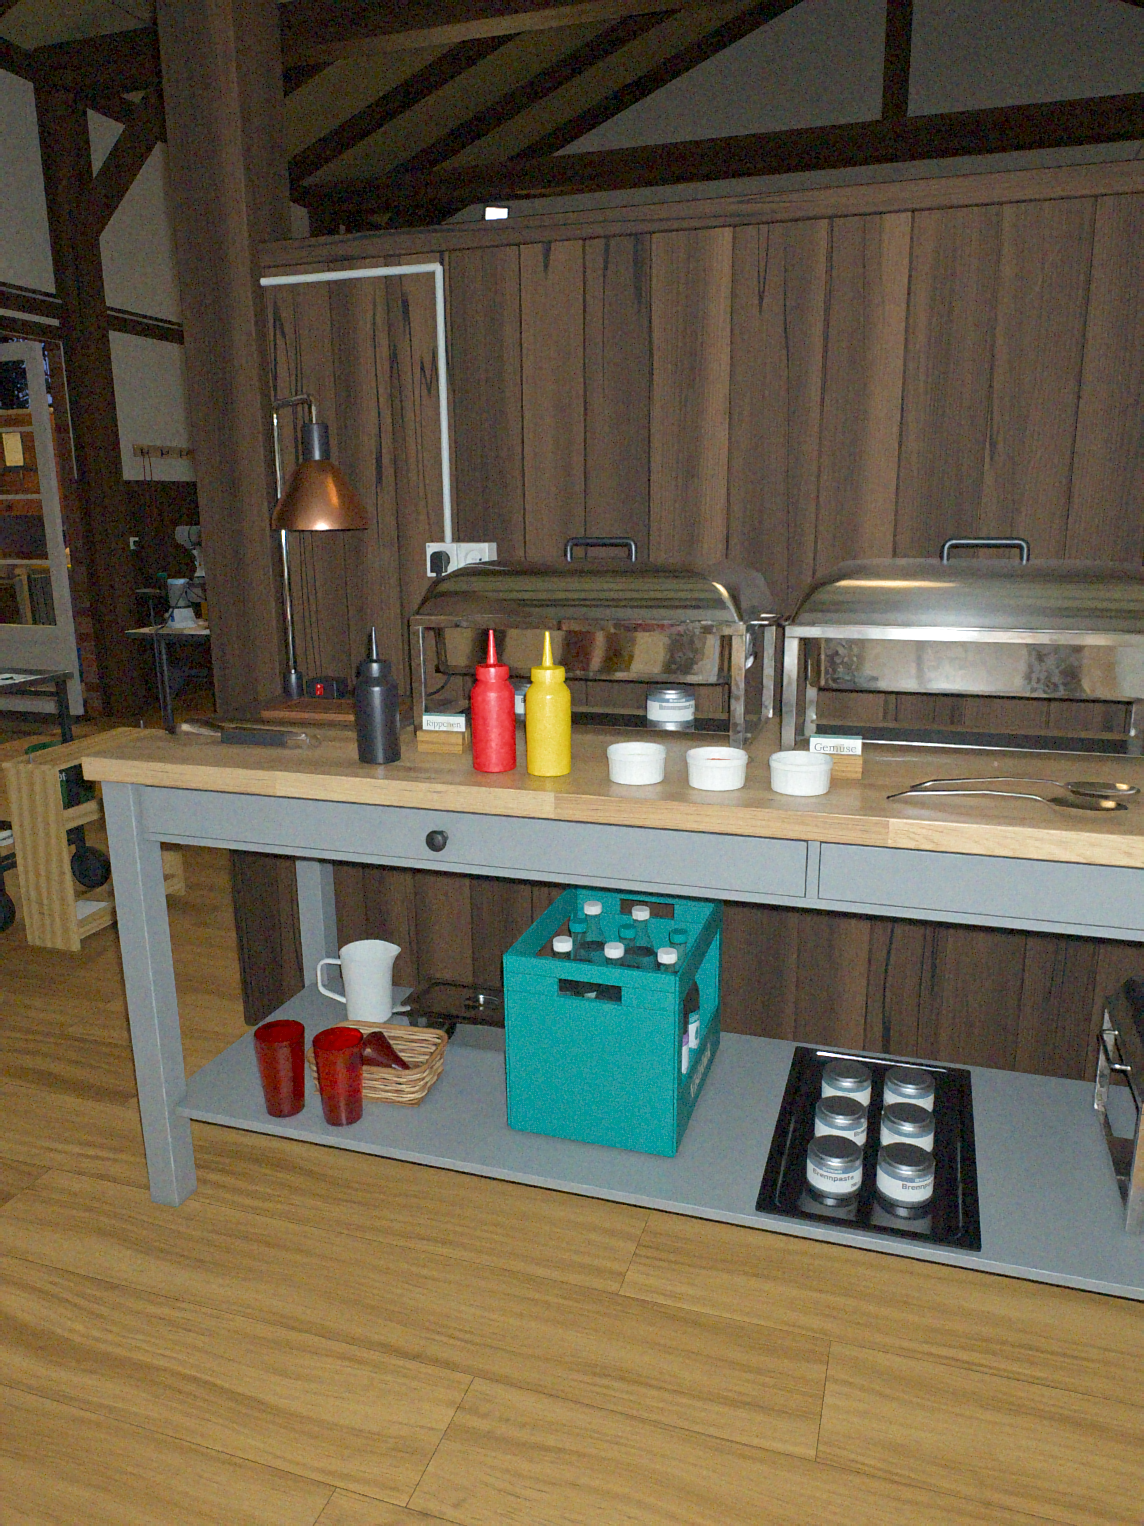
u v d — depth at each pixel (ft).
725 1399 5.102
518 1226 6.353
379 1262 6.059
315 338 7.417
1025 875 4.597
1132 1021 5.644
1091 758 5.611
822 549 6.698
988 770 5.384
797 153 23.928
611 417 6.917
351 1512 4.540
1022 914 4.638
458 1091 6.586
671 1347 5.424
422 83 24.625
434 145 27.996
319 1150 7.123
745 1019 7.592
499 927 8.034
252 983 8.713
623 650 5.840
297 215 27.346
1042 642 5.097
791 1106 6.314
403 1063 6.884
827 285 6.383
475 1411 5.049
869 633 5.332
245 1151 7.118
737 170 24.432
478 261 6.945
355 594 7.771
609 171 25.239
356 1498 4.605
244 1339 5.500
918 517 6.489
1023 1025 6.993
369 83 24.320
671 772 5.409
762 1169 5.782
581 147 30.886
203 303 7.467
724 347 6.605
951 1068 6.661
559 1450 4.834
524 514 7.267
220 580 7.937
